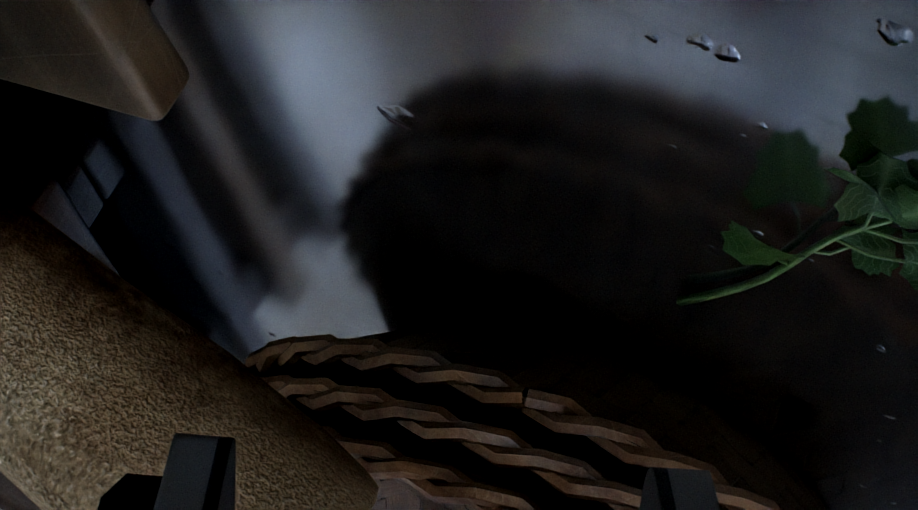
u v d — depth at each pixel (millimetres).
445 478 327
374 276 398
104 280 245
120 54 287
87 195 434
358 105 318
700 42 243
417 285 389
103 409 231
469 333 378
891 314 290
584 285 343
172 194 414
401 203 350
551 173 305
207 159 381
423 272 380
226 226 416
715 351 341
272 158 362
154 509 158
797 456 372
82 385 232
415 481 331
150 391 233
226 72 333
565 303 357
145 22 291
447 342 368
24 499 492
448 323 396
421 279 385
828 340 311
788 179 266
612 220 310
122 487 168
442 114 304
